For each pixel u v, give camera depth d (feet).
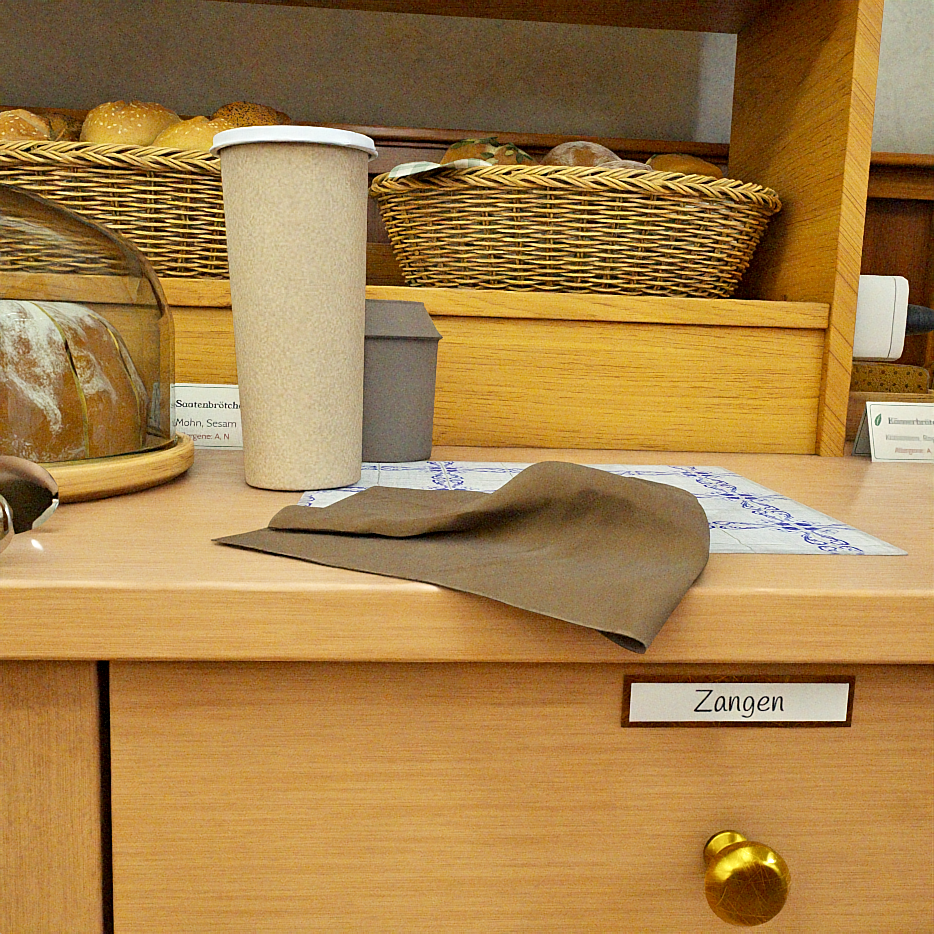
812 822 1.358
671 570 1.222
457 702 1.289
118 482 1.664
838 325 2.539
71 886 1.280
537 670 1.292
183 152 2.397
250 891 1.302
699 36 3.425
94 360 1.757
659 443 2.577
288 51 3.317
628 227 2.533
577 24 3.385
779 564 1.367
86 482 1.611
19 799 1.257
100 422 1.732
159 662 1.247
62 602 1.160
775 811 1.350
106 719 1.292
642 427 2.567
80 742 1.253
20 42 3.242
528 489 1.358
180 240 2.487
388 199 2.709
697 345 2.548
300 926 1.315
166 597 1.170
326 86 3.344
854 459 2.551
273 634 1.187
